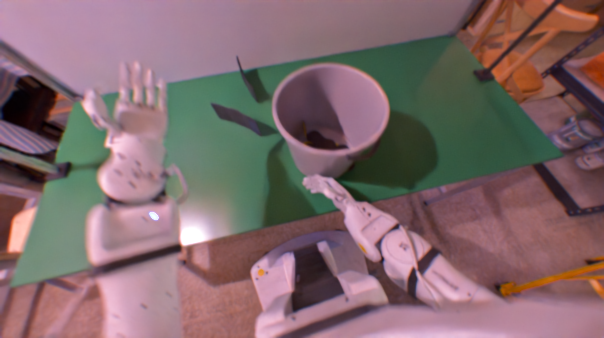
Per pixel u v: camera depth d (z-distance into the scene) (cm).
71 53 65.8
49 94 125.7
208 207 60.2
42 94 121.8
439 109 74.3
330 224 131.0
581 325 5.8
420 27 86.5
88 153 69.3
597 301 110.2
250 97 78.9
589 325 5.7
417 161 65.3
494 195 136.9
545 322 6.5
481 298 28.4
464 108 74.3
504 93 77.0
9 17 54.9
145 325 23.5
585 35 207.2
